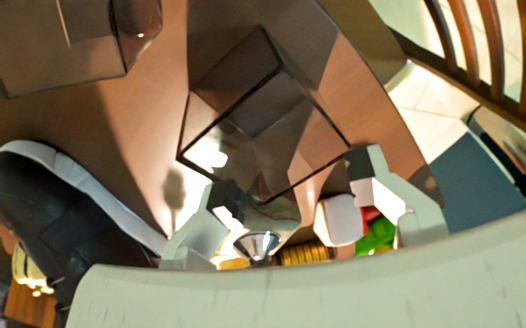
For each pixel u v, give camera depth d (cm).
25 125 16.1
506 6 76.9
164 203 27.7
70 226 17.9
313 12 15.0
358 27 43.4
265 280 5.7
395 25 86.8
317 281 5.2
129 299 6.6
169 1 12.9
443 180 133.0
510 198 93.0
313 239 42.1
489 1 16.9
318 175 28.3
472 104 128.0
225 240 21.6
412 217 5.9
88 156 20.5
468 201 114.6
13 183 13.5
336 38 16.6
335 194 32.1
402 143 26.8
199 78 17.4
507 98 28.0
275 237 21.8
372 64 50.1
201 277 6.5
